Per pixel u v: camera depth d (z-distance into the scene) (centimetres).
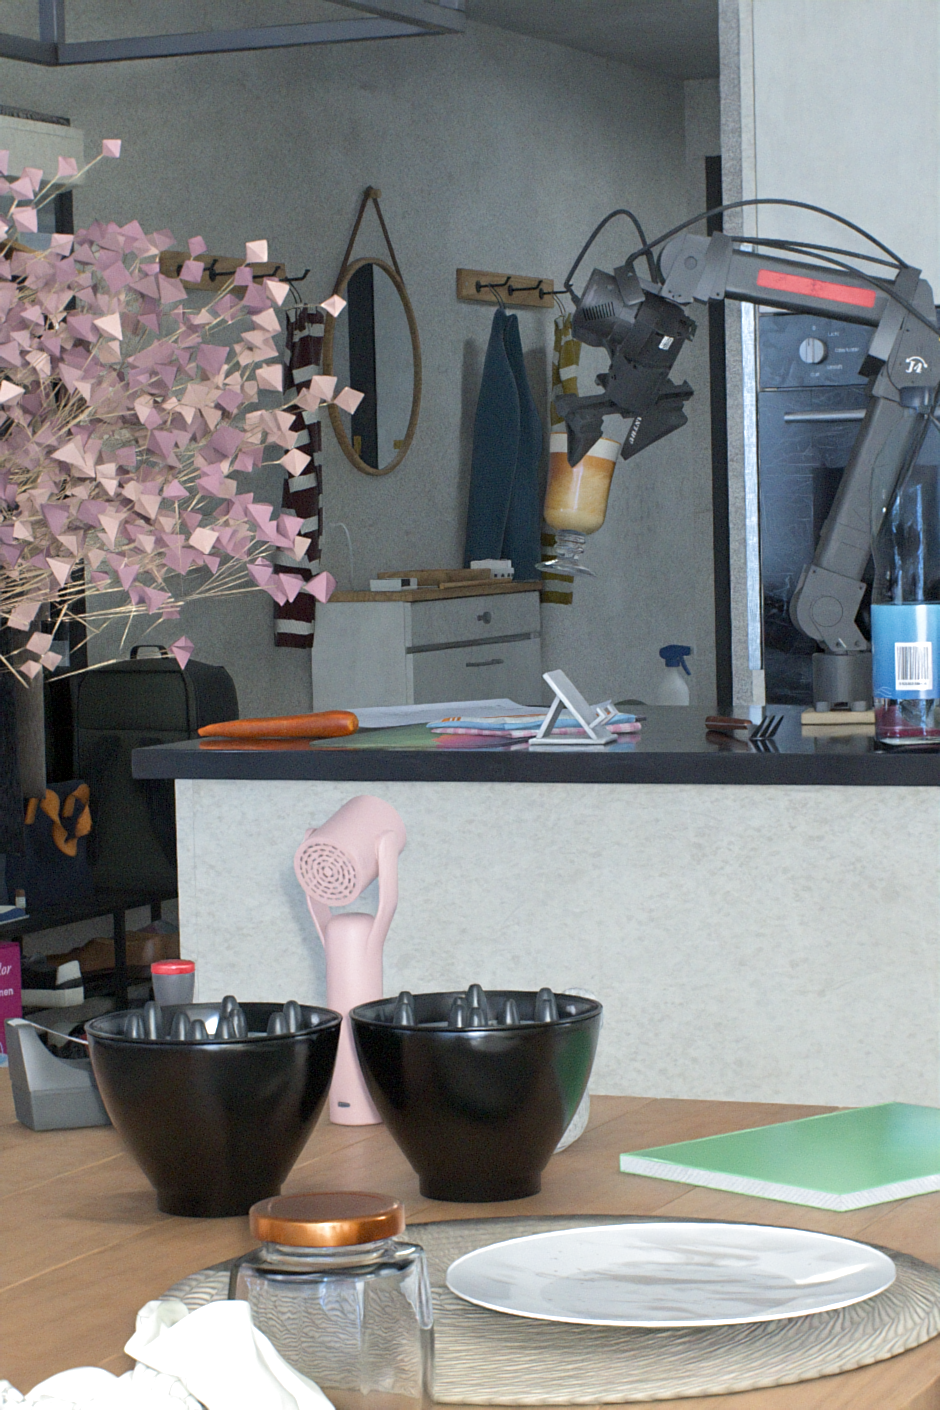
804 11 514.9
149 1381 138.0
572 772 333.0
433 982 349.0
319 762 343.5
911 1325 159.5
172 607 144.8
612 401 368.3
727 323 585.6
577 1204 190.4
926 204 509.5
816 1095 333.9
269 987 356.3
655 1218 184.4
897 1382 150.9
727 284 359.9
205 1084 185.2
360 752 341.7
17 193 138.6
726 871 336.0
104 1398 136.1
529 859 344.0
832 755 322.7
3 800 618.9
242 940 357.2
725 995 336.9
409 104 898.5
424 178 907.0
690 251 358.5
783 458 519.0
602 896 341.2
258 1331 134.8
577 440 370.1
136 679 726.7
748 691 588.4
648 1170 197.7
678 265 358.6
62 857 709.1
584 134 1009.2
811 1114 216.0
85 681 733.6
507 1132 189.4
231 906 357.4
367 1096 215.9
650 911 339.4
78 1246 182.9
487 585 873.6
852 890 331.1
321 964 353.8
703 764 327.7
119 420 153.2
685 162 1086.4
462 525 929.5
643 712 389.2
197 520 138.9
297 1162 204.6
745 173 520.0
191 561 138.4
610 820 340.4
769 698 522.3
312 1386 135.3
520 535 929.7
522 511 930.0
